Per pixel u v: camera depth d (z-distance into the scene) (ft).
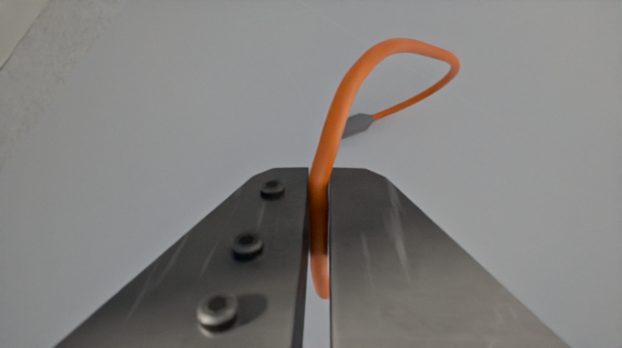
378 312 0.174
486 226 0.889
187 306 0.178
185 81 1.038
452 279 0.194
